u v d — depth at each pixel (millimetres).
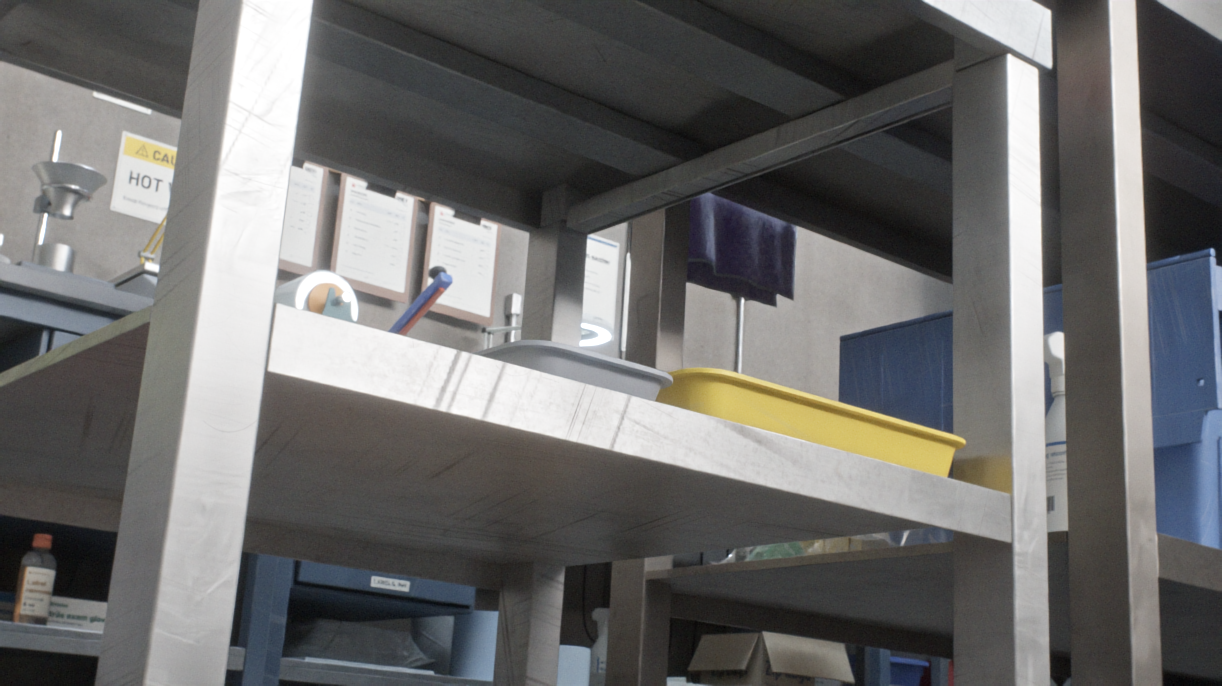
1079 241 1638
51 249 2768
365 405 1173
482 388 1056
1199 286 1727
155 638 877
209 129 980
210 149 971
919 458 1382
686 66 1661
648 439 1143
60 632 2602
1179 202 2438
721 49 1618
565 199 2084
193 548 901
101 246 3581
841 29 1630
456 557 1945
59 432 1343
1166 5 1746
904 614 2243
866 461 1292
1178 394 1716
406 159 2019
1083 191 1649
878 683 4042
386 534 1799
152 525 907
